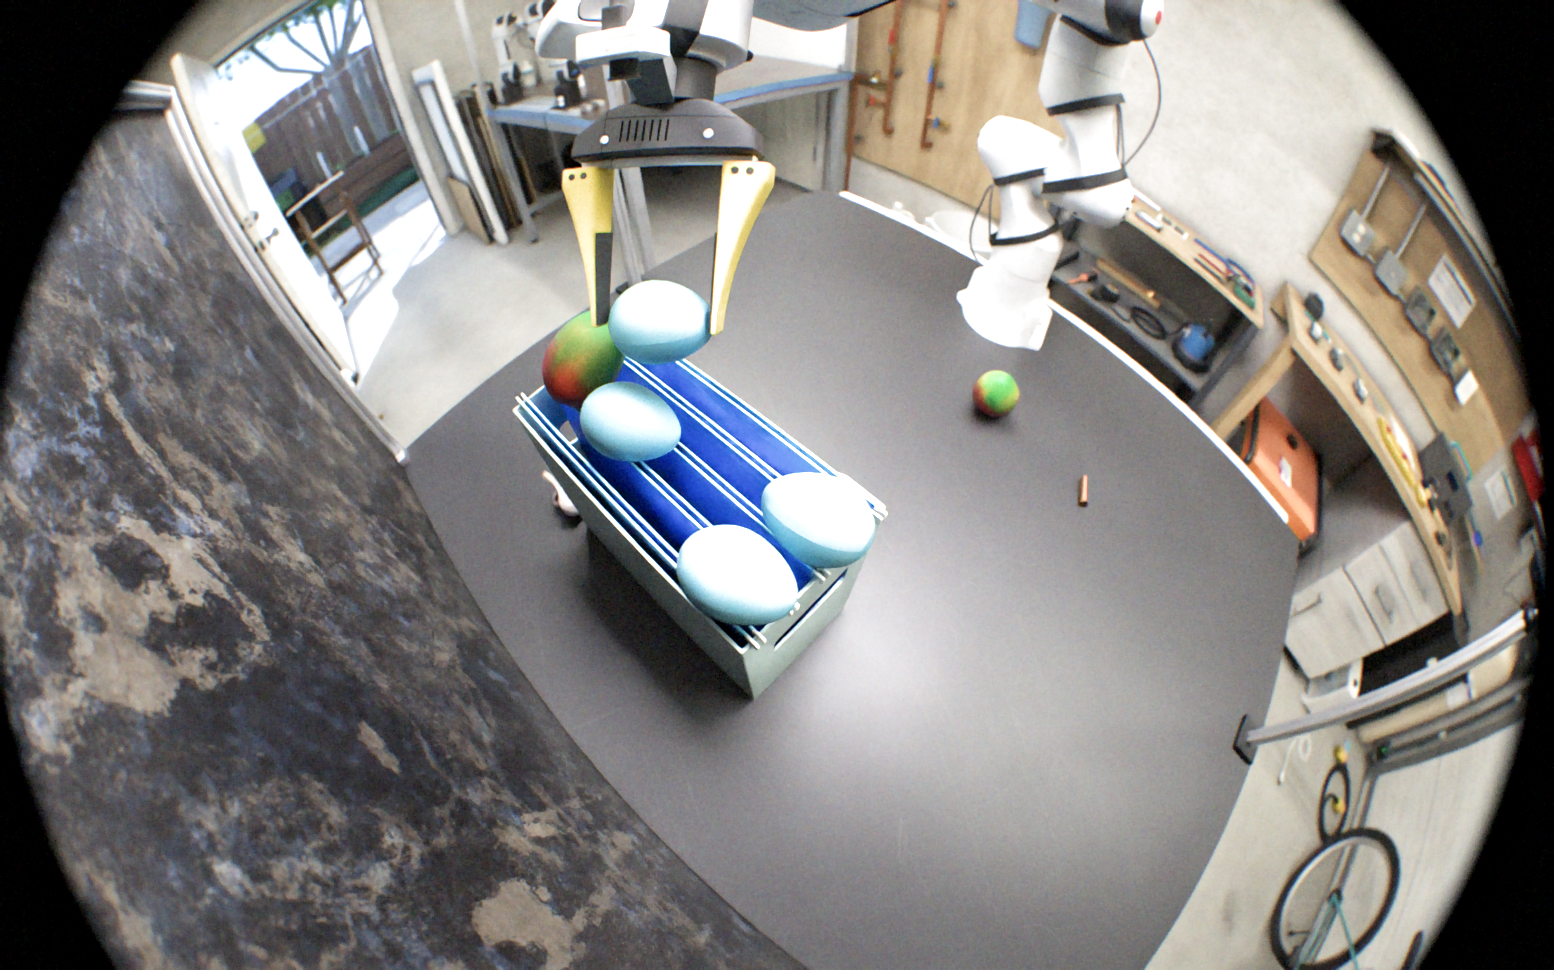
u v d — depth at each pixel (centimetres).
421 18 106.6
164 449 10.3
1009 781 48.5
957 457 67.6
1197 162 82.7
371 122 265.1
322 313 157.3
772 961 35.9
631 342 29.8
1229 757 45.7
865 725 52.3
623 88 126.3
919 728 51.9
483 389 75.4
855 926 42.0
